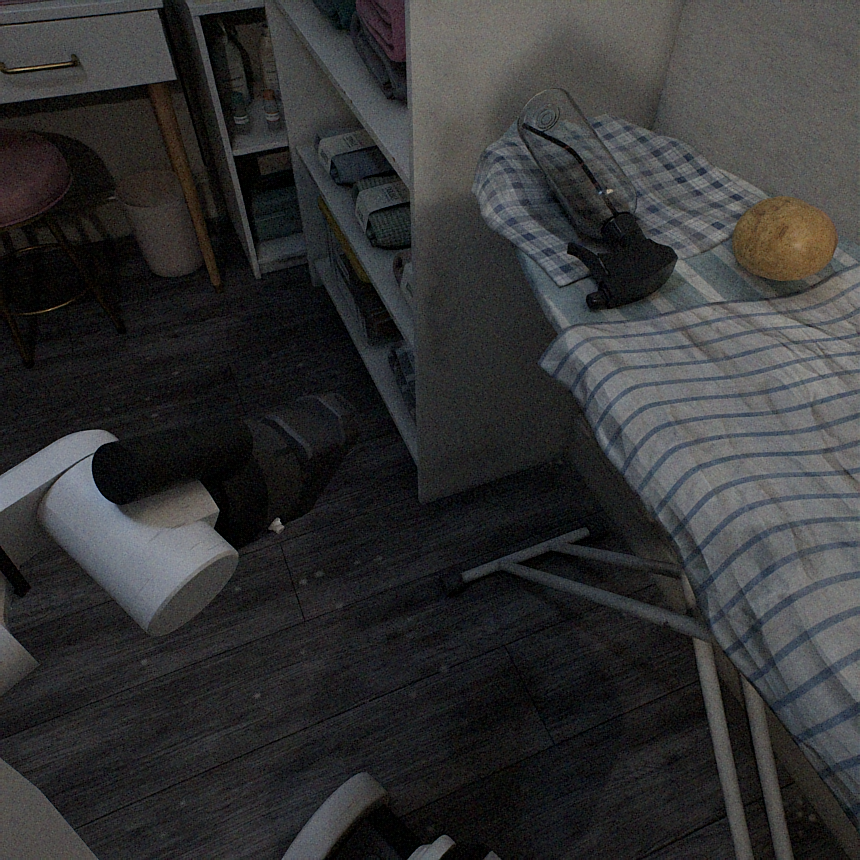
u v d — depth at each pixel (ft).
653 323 2.136
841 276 2.269
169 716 4.188
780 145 2.844
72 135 6.503
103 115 6.480
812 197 2.776
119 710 4.215
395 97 3.784
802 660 1.490
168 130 5.480
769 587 1.566
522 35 2.906
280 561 4.839
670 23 3.137
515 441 5.008
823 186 2.719
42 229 6.923
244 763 4.019
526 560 4.835
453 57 2.856
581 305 2.199
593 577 4.751
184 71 6.473
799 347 2.067
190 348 6.206
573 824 3.819
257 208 6.599
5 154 5.296
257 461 1.587
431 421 4.471
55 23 4.656
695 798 3.902
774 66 2.774
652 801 3.891
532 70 3.030
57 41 4.723
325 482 1.964
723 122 3.078
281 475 1.640
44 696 4.277
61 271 6.897
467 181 3.293
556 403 4.868
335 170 5.311
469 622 4.547
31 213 5.174
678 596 4.488
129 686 4.304
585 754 4.039
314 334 6.321
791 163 2.820
